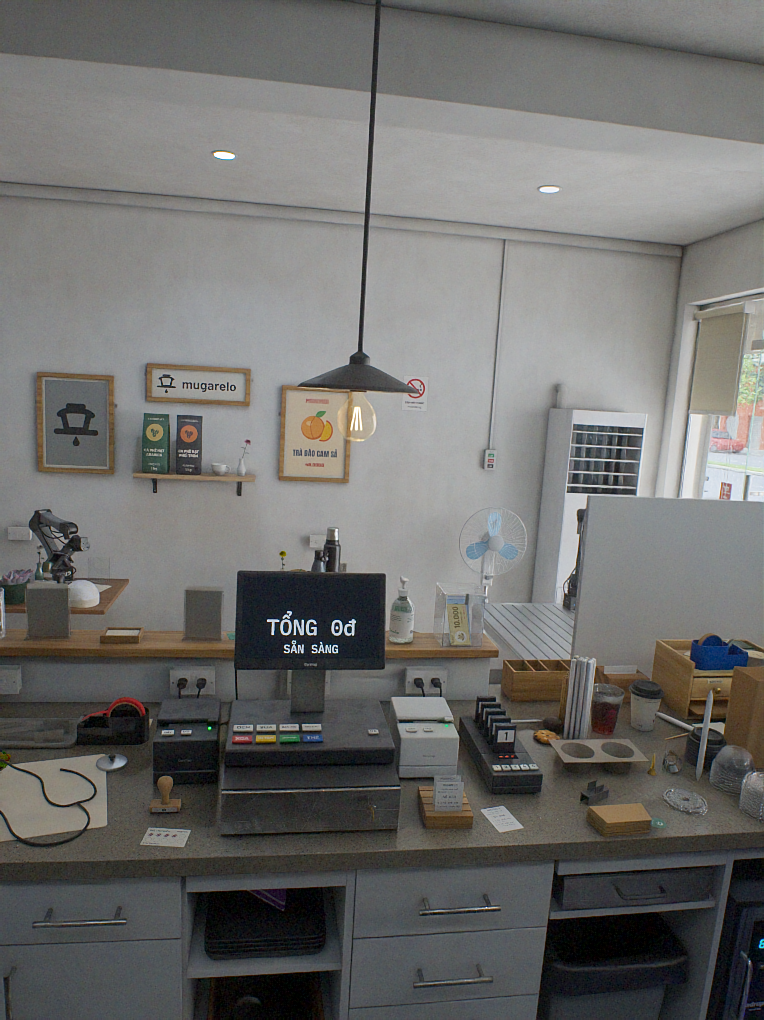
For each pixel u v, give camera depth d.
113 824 1.392
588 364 4.254
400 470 4.197
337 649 1.578
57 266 3.742
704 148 2.072
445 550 4.320
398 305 4.035
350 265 3.960
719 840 1.474
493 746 1.682
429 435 4.187
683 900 1.518
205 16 1.749
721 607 2.426
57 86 1.885
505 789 1.581
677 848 1.461
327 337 4.008
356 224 3.902
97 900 1.316
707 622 2.427
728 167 2.215
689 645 2.208
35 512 3.680
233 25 1.762
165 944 1.352
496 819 1.486
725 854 1.506
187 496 4.044
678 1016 1.654
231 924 1.467
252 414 4.020
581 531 3.186
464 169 3.061
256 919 1.486
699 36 1.849
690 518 2.349
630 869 1.477
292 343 3.986
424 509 4.258
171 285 3.842
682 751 1.833
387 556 4.274
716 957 1.552
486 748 1.695
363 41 1.812
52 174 3.436
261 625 1.558
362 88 1.831
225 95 1.901
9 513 3.917
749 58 1.943
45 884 1.296
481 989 1.474
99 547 4.020
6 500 3.904
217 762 1.580
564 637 3.099
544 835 1.439
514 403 4.229
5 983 1.271
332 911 1.572
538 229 4.019
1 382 3.798
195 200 3.749
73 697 1.919
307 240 3.904
